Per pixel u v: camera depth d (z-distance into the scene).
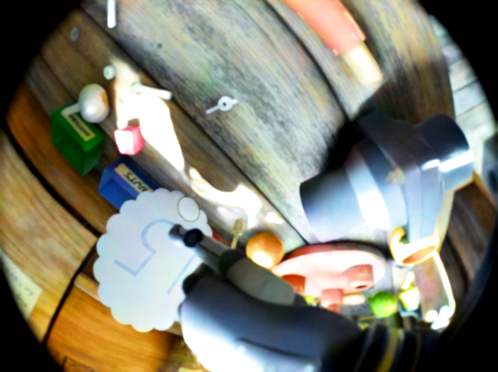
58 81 0.167
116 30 0.122
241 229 0.302
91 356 0.149
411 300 0.385
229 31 0.126
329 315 0.063
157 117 0.205
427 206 0.090
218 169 0.247
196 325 0.072
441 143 0.084
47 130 0.220
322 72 0.142
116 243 0.146
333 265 0.311
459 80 0.437
